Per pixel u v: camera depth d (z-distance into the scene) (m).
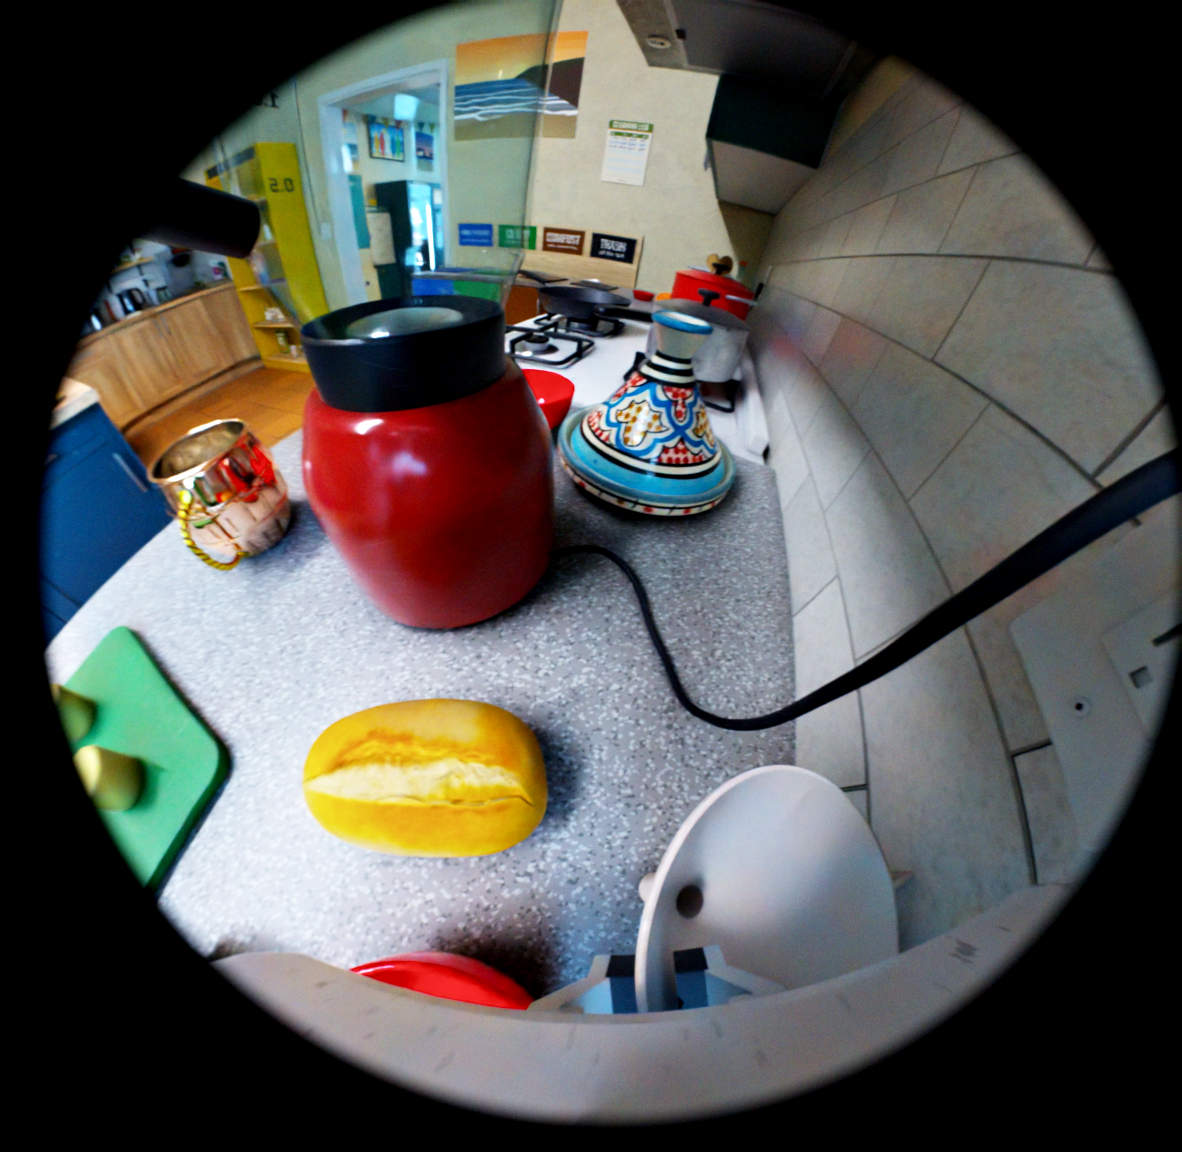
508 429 0.155
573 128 1.097
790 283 0.611
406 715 0.133
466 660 0.206
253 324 2.050
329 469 0.124
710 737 0.198
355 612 0.210
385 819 0.103
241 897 0.086
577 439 0.325
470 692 0.193
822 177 0.481
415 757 0.118
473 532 0.160
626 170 1.219
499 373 0.154
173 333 1.482
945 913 0.062
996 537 0.103
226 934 0.070
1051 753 0.057
